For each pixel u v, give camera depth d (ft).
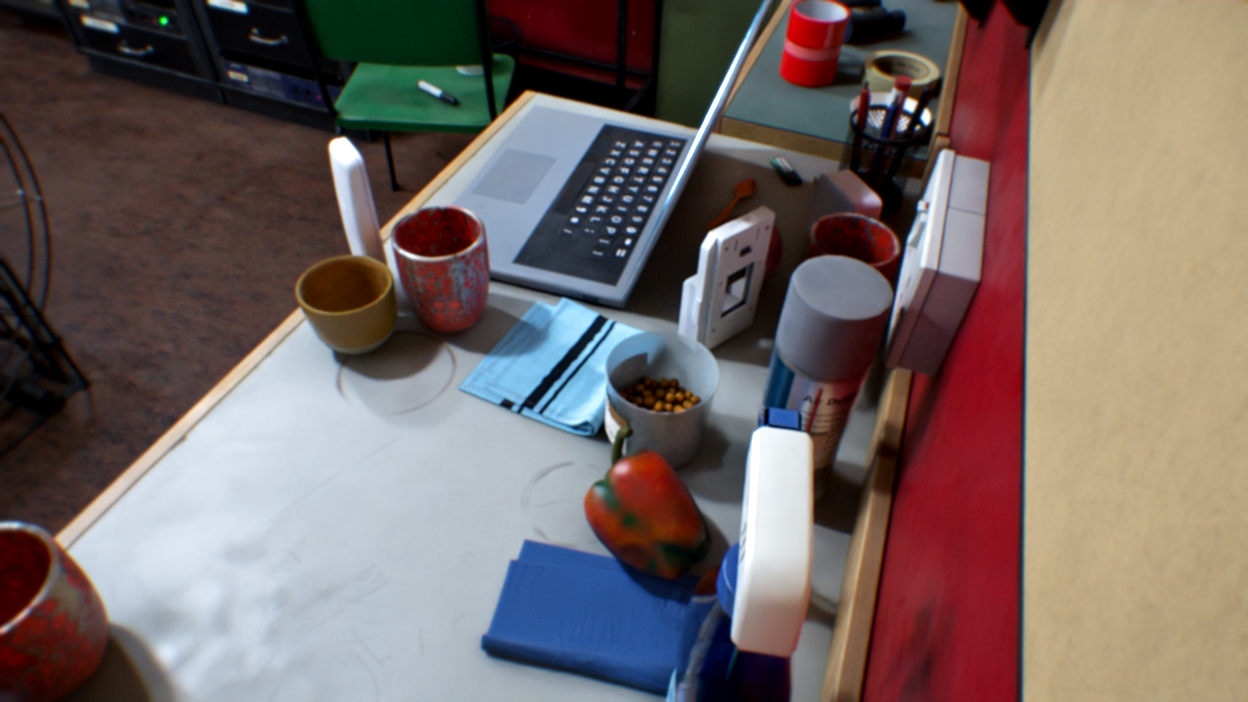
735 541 1.885
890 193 2.826
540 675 1.635
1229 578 0.452
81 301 6.609
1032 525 0.805
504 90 6.426
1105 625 0.585
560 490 1.966
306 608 1.714
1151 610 0.526
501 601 1.740
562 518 1.908
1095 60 1.121
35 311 5.383
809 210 2.908
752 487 0.975
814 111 3.462
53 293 6.662
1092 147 1.000
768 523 0.934
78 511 5.186
